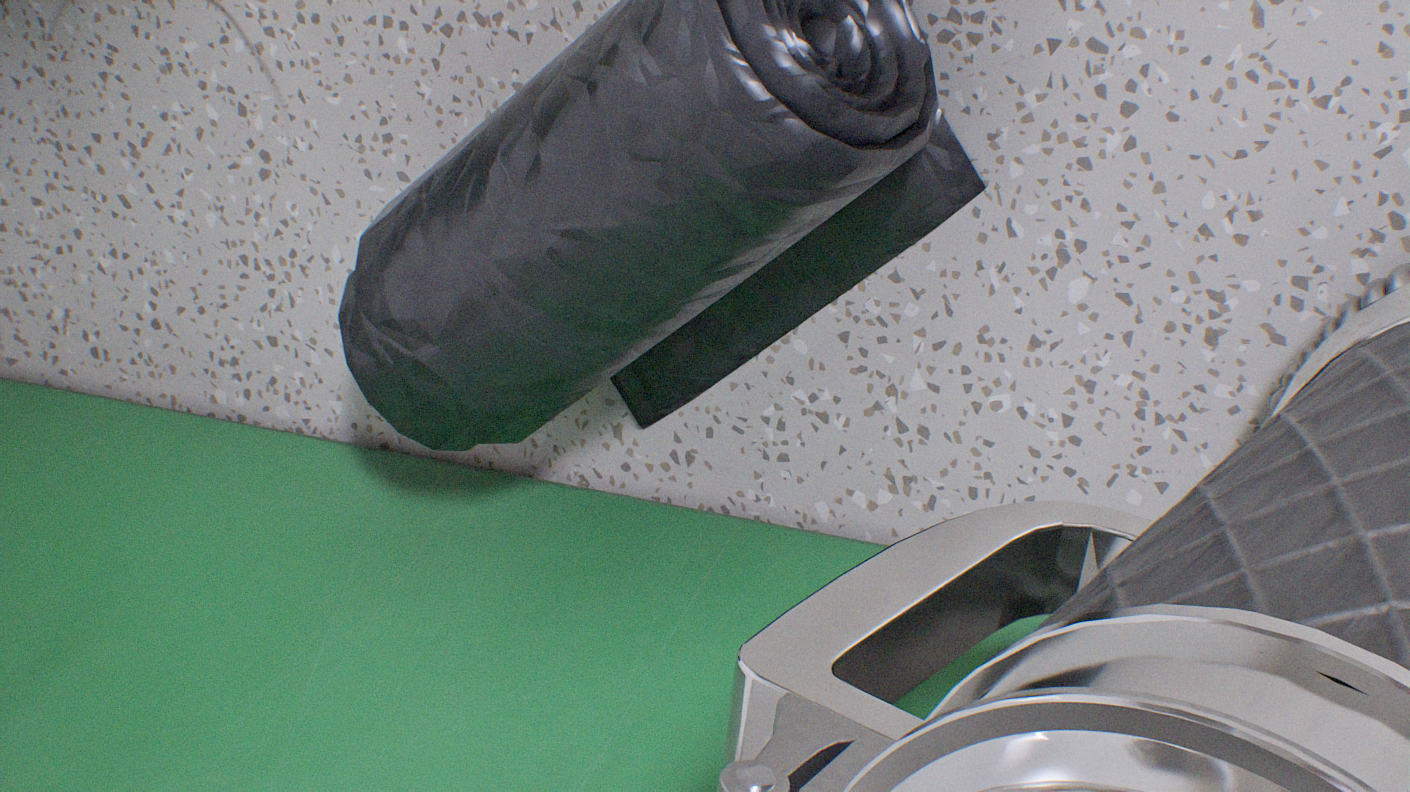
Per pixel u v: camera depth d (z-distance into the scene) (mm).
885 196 449
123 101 538
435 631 480
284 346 537
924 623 355
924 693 439
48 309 570
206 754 469
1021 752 280
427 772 452
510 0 479
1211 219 422
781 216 419
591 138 422
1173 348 433
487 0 482
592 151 422
